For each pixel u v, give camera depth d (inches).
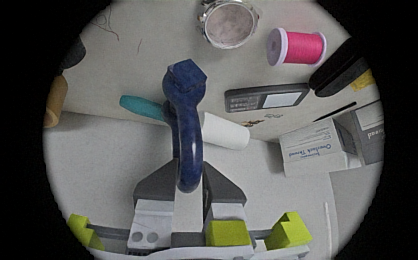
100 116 9.66
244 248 2.83
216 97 8.72
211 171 5.32
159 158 11.17
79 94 7.07
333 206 26.53
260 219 14.90
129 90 7.39
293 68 6.71
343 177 26.85
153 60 5.74
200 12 4.11
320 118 12.55
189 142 4.69
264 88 7.80
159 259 2.48
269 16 4.30
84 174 8.18
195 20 4.35
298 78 7.44
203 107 9.73
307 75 7.21
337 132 12.45
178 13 4.07
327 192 26.35
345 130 15.98
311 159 13.64
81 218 3.13
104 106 8.51
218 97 8.74
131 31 4.41
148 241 2.87
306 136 14.38
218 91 8.17
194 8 3.97
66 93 6.37
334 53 5.54
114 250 7.74
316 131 13.64
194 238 3.30
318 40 4.33
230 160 15.04
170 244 3.05
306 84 7.66
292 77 7.35
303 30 4.75
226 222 3.29
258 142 18.49
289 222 3.85
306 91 7.74
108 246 7.63
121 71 6.07
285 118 12.49
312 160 13.55
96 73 5.92
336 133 12.18
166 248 2.90
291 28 4.70
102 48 4.80
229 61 6.16
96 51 4.86
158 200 3.63
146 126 11.34
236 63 6.29
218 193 4.09
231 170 14.72
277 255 3.27
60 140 7.84
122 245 8.10
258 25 4.62
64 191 7.23
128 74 6.30
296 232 3.60
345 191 26.10
